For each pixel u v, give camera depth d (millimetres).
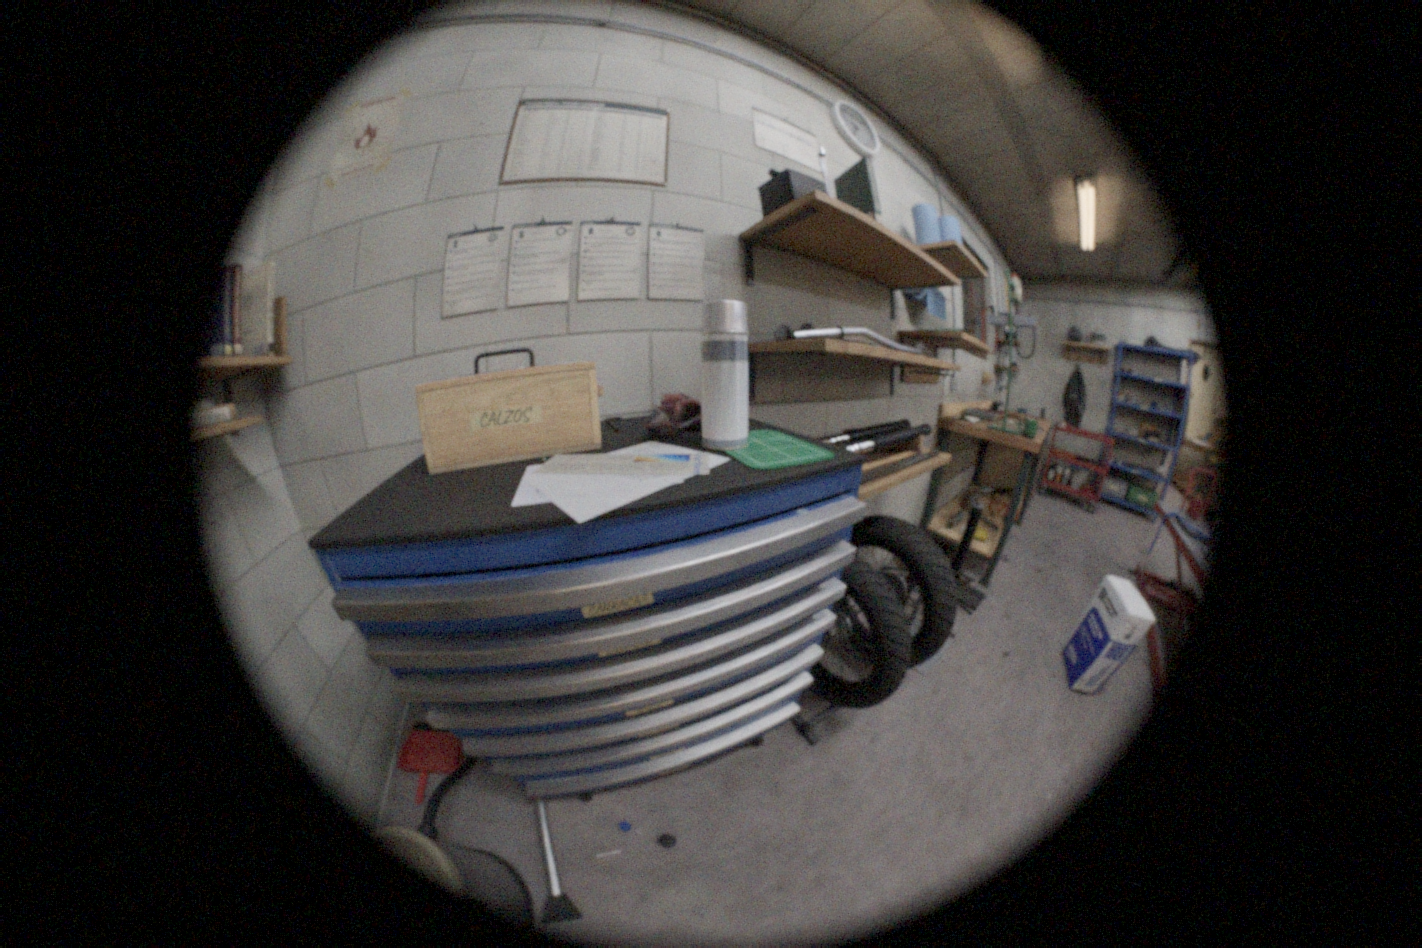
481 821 249
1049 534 1366
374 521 179
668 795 479
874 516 904
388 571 170
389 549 169
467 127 326
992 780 274
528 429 385
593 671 262
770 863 262
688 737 362
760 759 600
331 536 135
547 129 424
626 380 711
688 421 572
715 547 291
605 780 329
